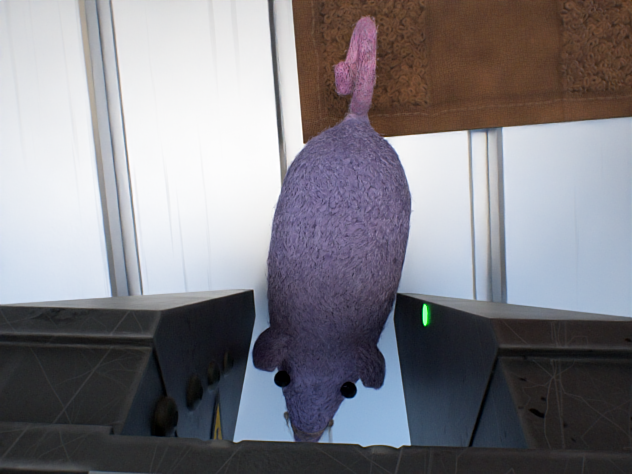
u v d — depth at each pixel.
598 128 0.162
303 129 0.161
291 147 0.178
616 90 0.156
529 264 0.168
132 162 0.168
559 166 0.164
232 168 0.167
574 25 0.154
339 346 0.140
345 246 0.131
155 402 0.068
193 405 0.084
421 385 0.114
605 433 0.056
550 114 0.158
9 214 0.172
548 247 0.167
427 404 0.107
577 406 0.059
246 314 0.145
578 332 0.066
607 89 0.156
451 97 0.158
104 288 0.174
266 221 0.169
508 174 0.164
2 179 0.171
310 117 0.160
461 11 0.155
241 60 0.163
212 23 0.162
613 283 0.167
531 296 0.169
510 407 0.061
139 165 0.168
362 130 0.148
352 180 0.131
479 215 0.178
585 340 0.065
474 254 0.169
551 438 0.056
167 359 0.072
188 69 0.164
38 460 0.050
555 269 0.168
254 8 0.161
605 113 0.157
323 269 0.133
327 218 0.131
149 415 0.066
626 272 0.167
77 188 0.170
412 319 0.128
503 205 0.166
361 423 0.176
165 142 0.167
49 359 0.065
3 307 0.070
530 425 0.057
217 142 0.167
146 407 0.065
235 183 0.168
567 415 0.058
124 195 0.182
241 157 0.167
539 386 0.061
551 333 0.066
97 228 0.171
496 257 0.173
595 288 0.168
